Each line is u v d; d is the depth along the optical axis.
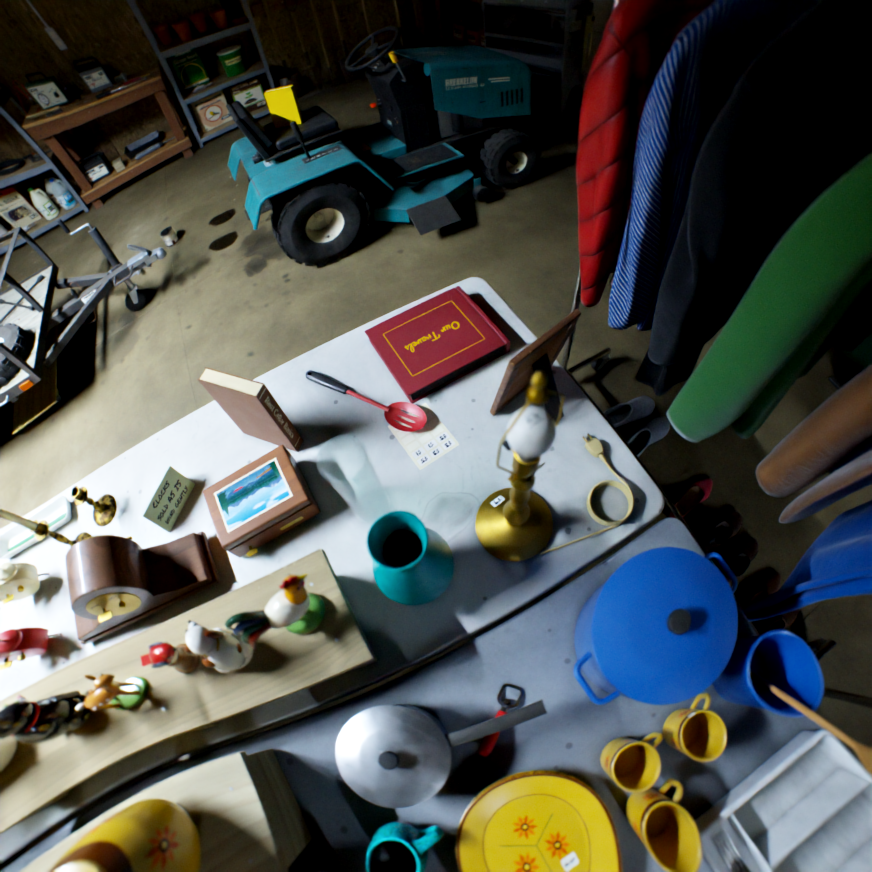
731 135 0.436
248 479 0.882
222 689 0.627
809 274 0.400
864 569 0.555
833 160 0.584
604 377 1.874
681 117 0.539
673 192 0.663
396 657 0.766
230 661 0.593
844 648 1.194
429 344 1.055
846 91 0.429
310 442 1.005
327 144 2.097
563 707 0.686
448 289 1.190
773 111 0.458
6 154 3.154
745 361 0.548
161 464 1.020
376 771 0.578
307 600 0.619
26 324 1.990
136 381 2.177
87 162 3.230
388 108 2.223
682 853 0.498
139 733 0.586
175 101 3.521
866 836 0.533
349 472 0.960
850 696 0.879
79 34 2.872
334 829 0.603
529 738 0.665
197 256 2.658
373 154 2.269
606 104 0.588
